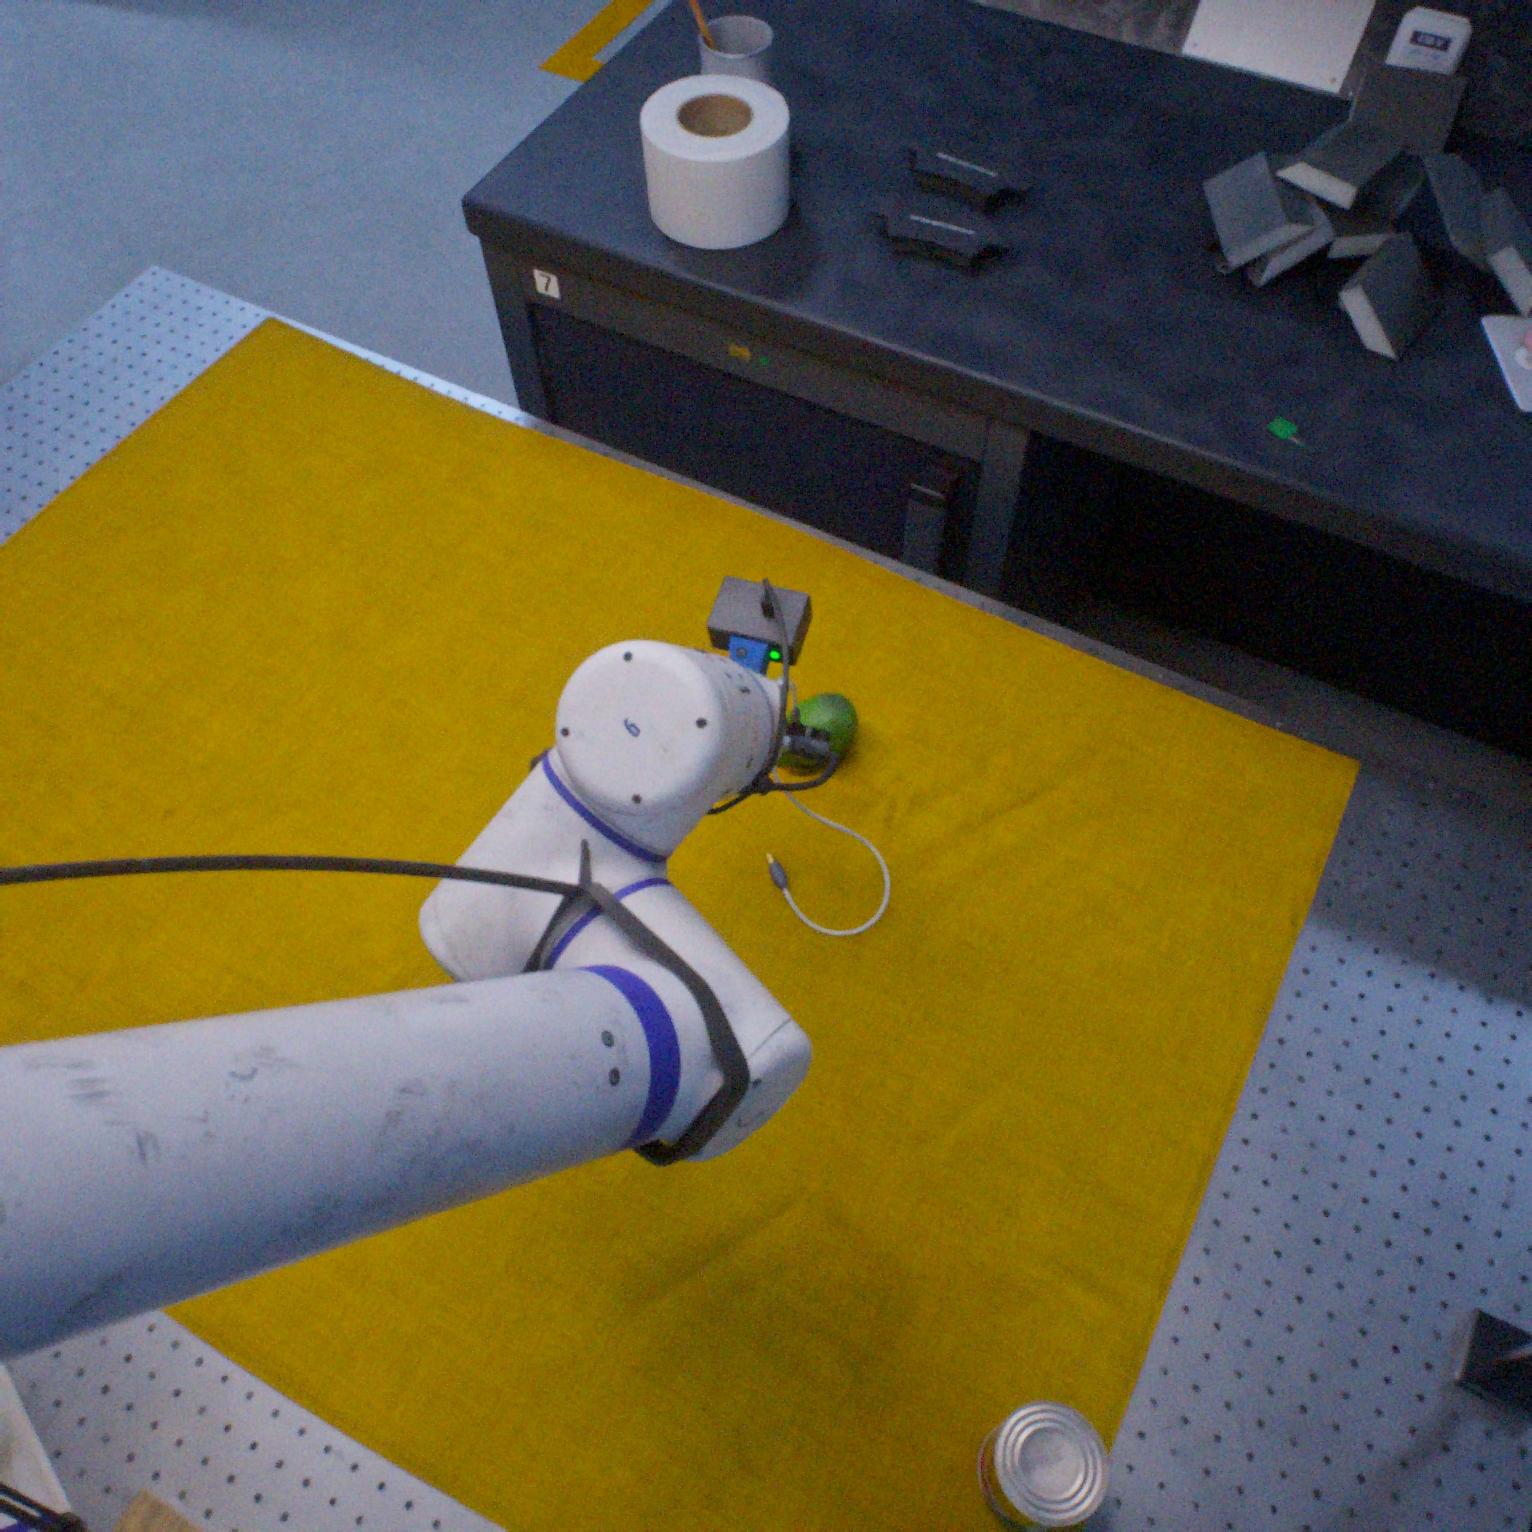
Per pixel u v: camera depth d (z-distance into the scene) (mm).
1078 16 1625
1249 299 1352
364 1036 520
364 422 1576
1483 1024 1159
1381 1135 1102
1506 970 1181
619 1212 1073
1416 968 1183
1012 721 1332
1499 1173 1084
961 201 1447
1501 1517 951
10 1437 778
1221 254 1392
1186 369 1297
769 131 1341
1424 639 2129
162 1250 425
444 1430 989
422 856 1255
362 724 1338
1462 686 2166
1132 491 2187
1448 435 1243
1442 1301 1032
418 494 1511
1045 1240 1058
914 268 1385
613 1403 998
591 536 1473
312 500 1507
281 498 1510
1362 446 1237
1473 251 1324
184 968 1194
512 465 1534
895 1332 1022
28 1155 392
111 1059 438
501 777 1302
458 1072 544
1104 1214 1069
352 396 1600
